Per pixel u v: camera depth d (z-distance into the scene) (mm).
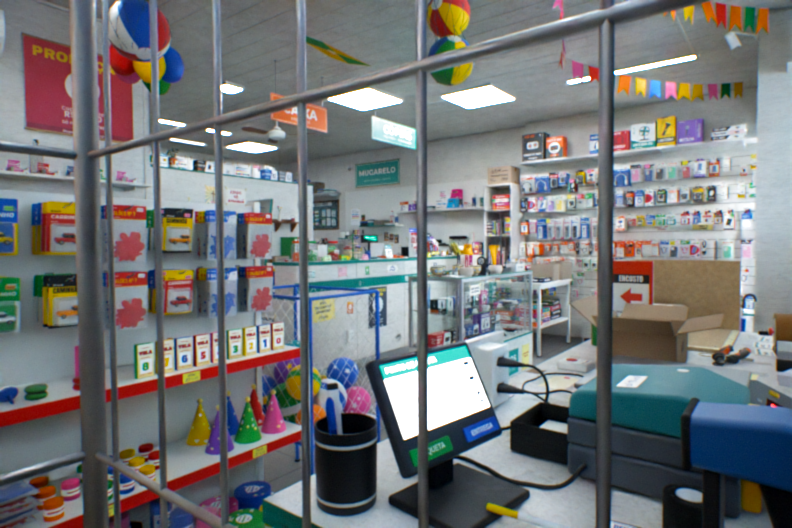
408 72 259
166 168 5684
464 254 6414
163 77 3330
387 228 8713
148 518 1891
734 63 4726
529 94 5662
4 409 1330
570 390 1124
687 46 4310
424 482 262
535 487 673
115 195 3839
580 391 689
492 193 7137
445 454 617
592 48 4341
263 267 2090
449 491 643
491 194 7113
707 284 1864
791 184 3626
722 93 5017
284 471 2748
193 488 2033
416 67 256
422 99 256
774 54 3663
